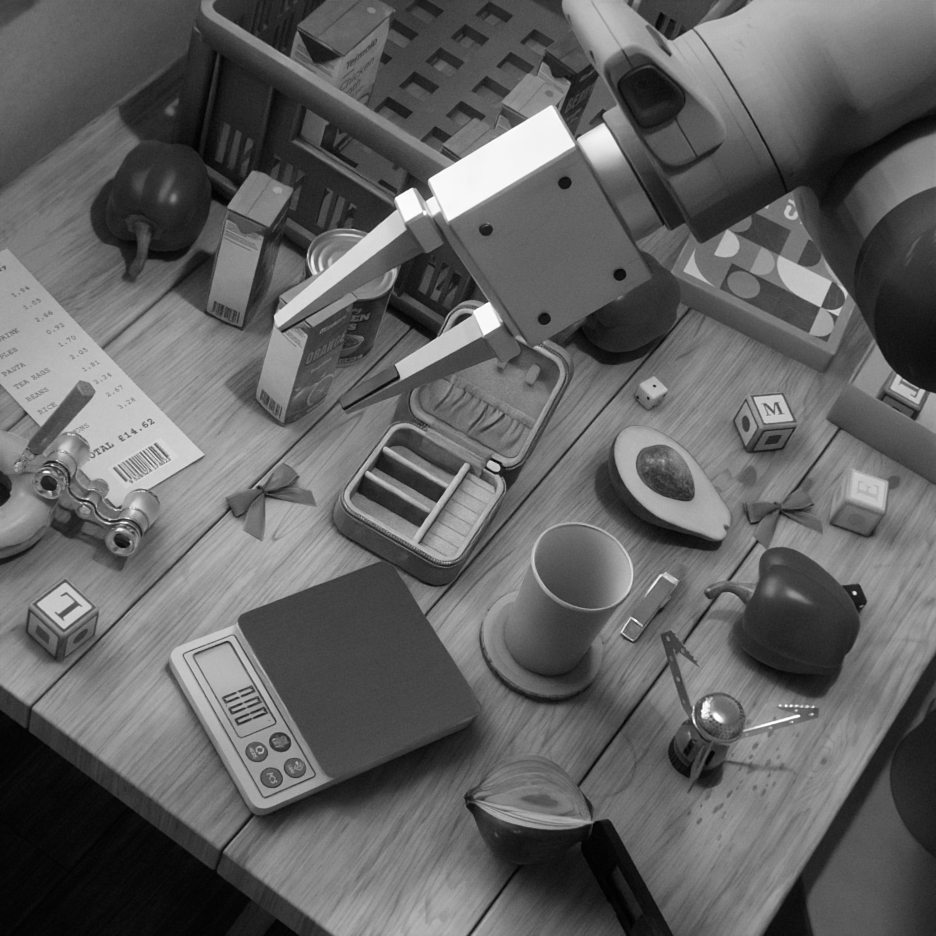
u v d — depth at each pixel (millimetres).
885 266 891
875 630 1512
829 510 1570
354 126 1465
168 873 2056
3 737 2098
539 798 1306
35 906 2001
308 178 1536
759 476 1573
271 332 1433
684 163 898
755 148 900
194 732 1324
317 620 1370
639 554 1499
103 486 1383
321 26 1532
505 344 976
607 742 1398
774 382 1635
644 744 1404
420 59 1738
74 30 1574
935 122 941
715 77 898
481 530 1445
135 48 1685
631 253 950
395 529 1452
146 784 1294
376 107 1692
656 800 1380
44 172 1574
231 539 1419
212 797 1300
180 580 1389
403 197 927
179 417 1469
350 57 1532
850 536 1560
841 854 1606
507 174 913
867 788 1649
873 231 910
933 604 1540
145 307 1522
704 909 1340
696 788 1393
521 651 1395
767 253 1686
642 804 1375
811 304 1663
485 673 1406
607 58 865
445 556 1430
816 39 890
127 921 2015
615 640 1449
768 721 1440
